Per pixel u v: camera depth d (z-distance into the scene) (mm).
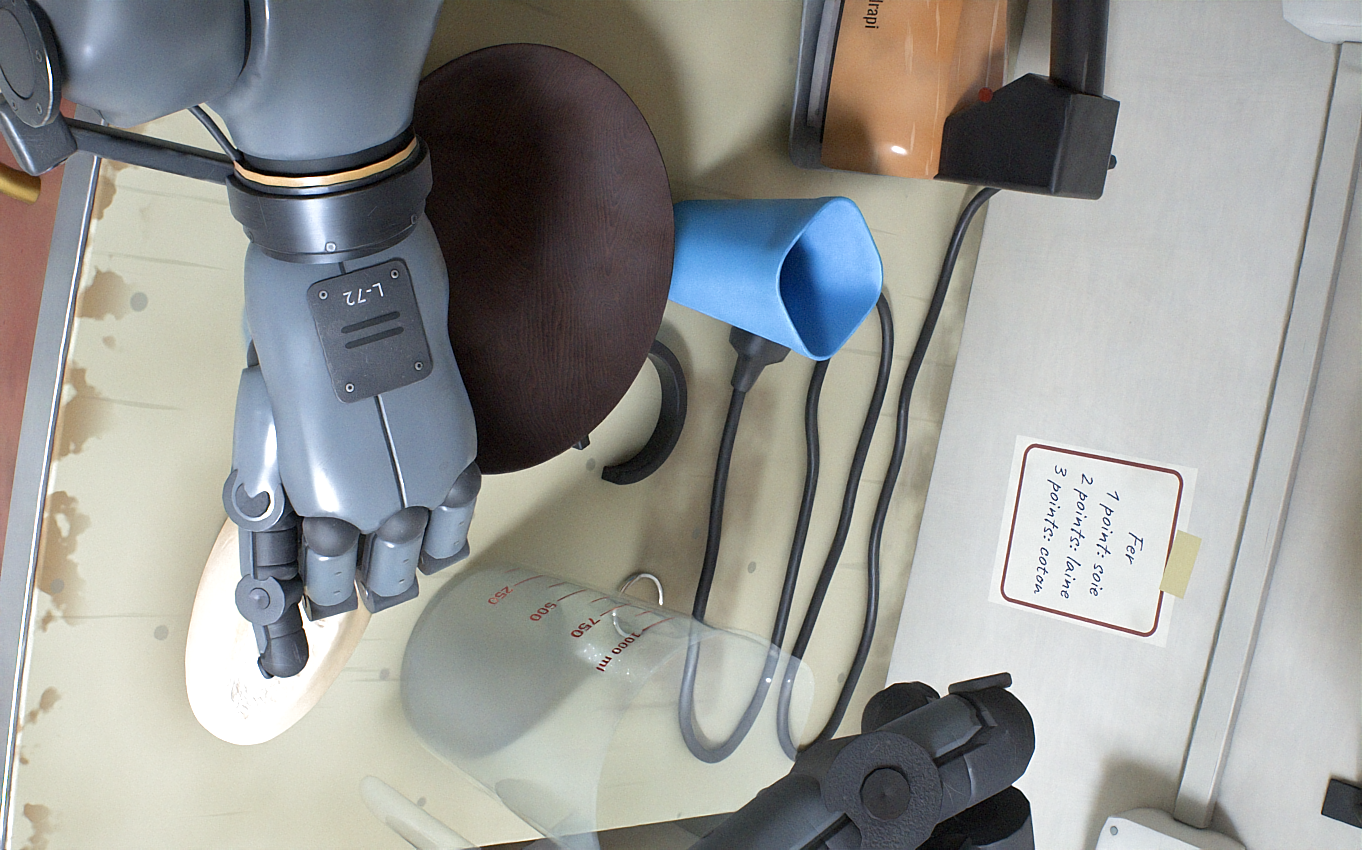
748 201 750
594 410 713
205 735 656
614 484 797
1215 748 835
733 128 804
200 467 631
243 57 441
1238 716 839
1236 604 834
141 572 621
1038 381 942
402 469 520
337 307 505
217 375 628
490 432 694
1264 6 856
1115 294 911
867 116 799
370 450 515
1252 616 828
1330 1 788
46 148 465
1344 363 813
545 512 768
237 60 439
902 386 943
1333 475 813
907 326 938
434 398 525
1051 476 930
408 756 738
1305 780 809
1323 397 820
